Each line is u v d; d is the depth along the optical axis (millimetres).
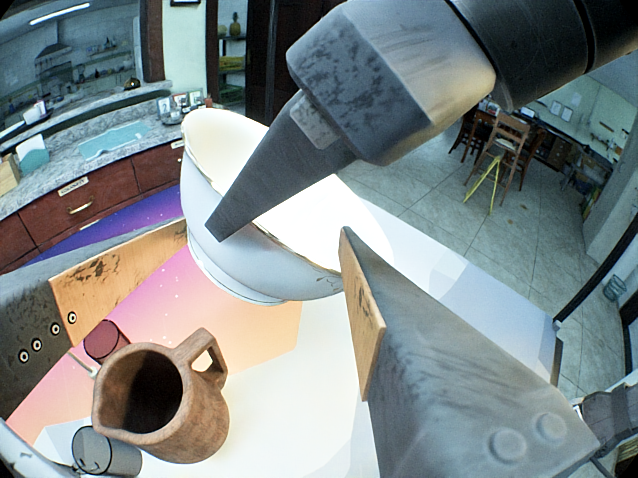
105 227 578
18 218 483
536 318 482
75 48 2903
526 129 1939
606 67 1839
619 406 109
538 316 487
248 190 110
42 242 588
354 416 336
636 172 1252
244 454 277
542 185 3254
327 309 481
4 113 2288
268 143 83
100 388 169
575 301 409
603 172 3484
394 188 2382
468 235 1960
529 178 3346
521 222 2249
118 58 3793
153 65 880
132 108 908
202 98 913
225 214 135
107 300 66
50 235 607
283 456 283
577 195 3384
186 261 530
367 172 2567
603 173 3474
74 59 3032
